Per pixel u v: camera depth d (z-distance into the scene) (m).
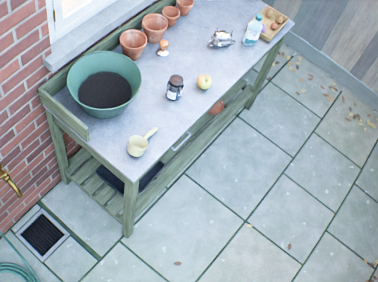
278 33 2.218
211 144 2.819
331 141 2.986
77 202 2.468
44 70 1.671
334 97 3.207
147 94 1.879
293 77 3.236
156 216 2.505
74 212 2.433
